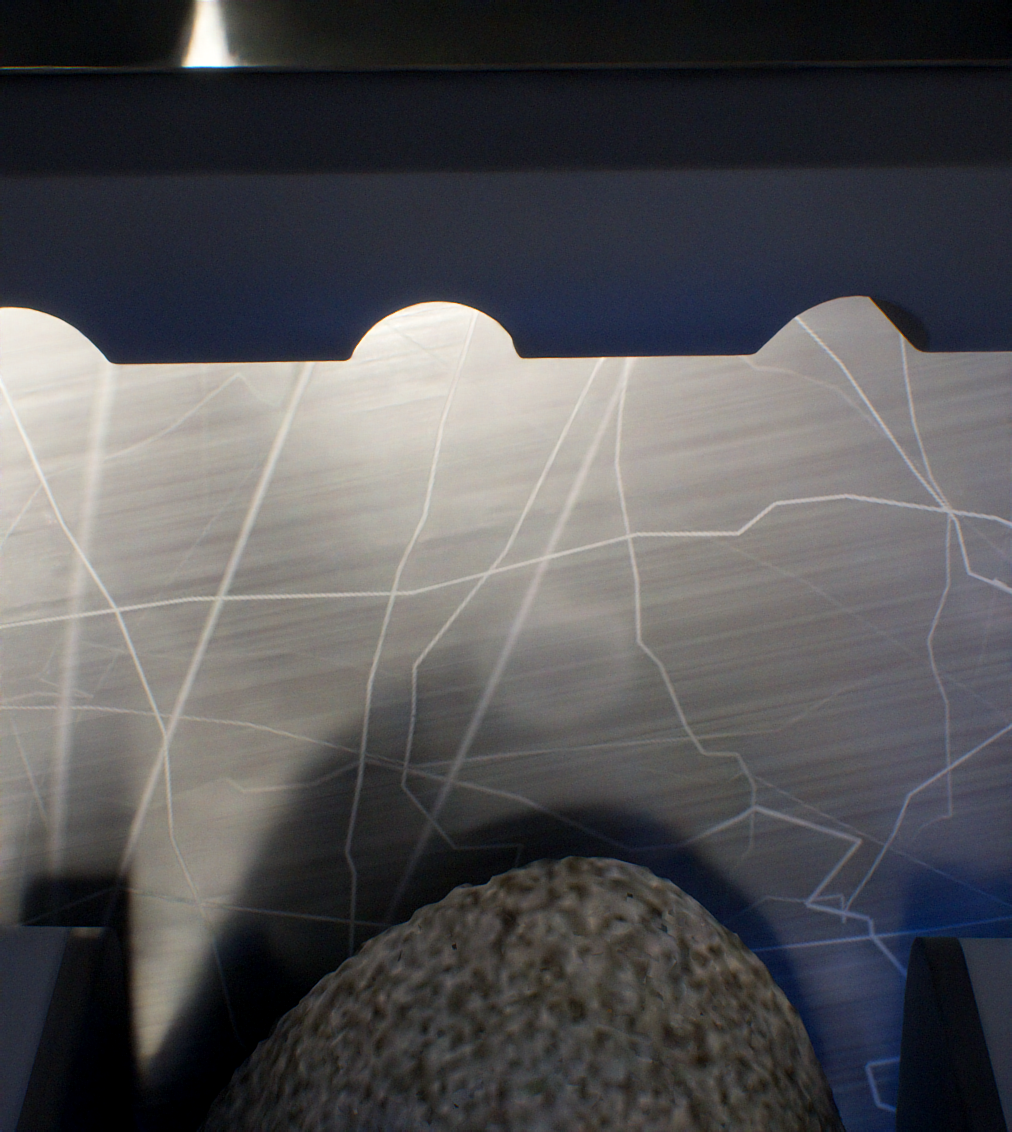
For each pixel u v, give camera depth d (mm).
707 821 136
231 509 130
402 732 134
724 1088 121
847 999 139
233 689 133
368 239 88
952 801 136
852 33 91
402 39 91
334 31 90
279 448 130
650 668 133
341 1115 122
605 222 89
